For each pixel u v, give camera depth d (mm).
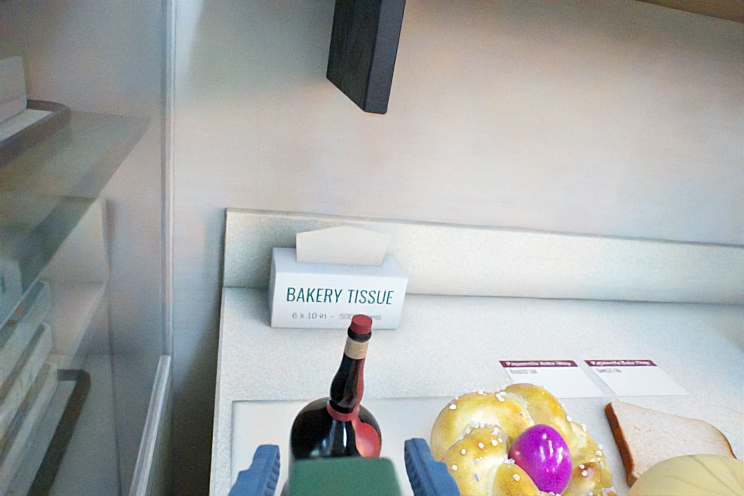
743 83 692
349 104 593
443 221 686
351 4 457
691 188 750
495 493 350
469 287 713
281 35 546
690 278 796
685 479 341
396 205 662
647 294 791
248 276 635
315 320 579
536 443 373
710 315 790
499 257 702
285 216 612
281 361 520
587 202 722
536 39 606
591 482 380
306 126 594
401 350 572
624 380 586
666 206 755
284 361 521
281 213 617
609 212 738
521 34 600
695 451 473
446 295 710
